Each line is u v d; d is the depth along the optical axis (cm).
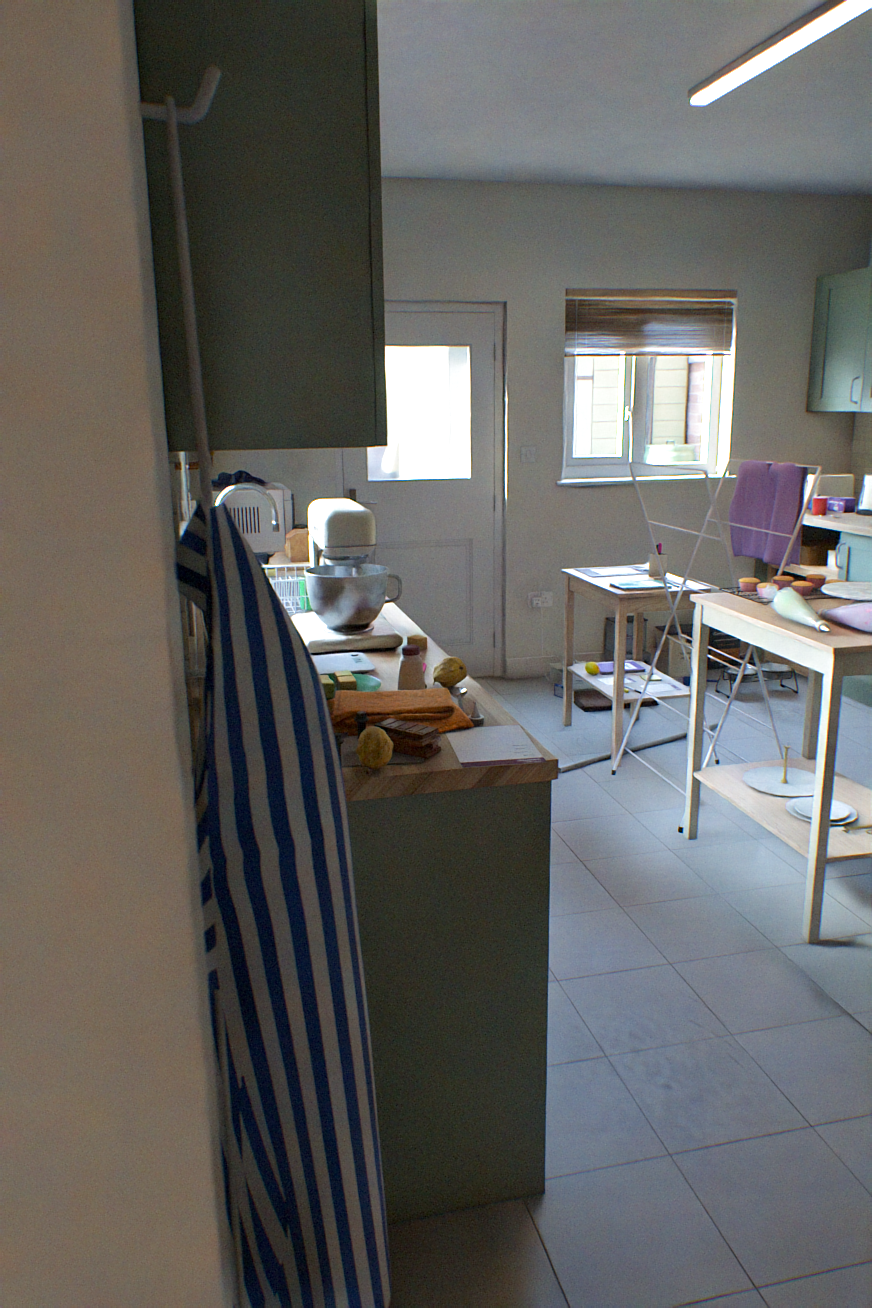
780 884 320.0
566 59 323.8
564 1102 221.5
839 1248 182.4
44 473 36.3
